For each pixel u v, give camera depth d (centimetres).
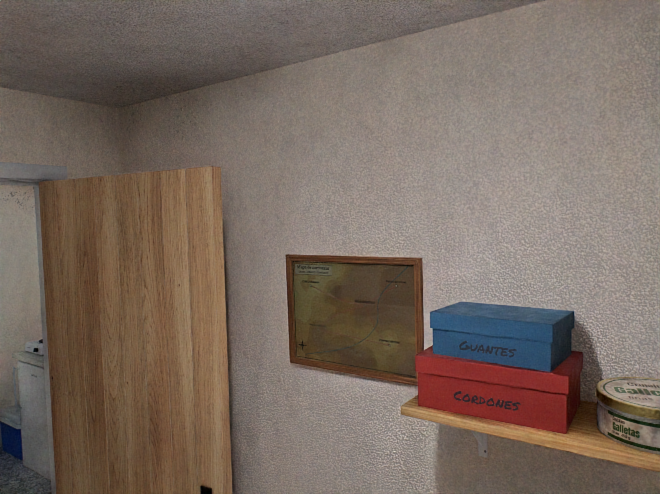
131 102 192.0
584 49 105.5
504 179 116.5
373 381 140.2
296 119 150.2
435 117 125.2
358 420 143.9
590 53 104.9
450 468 128.5
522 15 112.1
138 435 159.4
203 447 146.6
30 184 178.8
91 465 171.4
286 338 157.6
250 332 166.5
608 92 103.5
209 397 144.3
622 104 102.2
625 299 103.9
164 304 150.5
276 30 123.0
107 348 163.8
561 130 109.0
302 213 151.0
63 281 172.4
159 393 153.8
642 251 101.7
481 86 118.3
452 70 122.0
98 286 164.0
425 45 125.6
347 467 147.1
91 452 171.0
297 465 158.1
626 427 87.0
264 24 119.1
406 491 136.3
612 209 104.3
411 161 129.7
